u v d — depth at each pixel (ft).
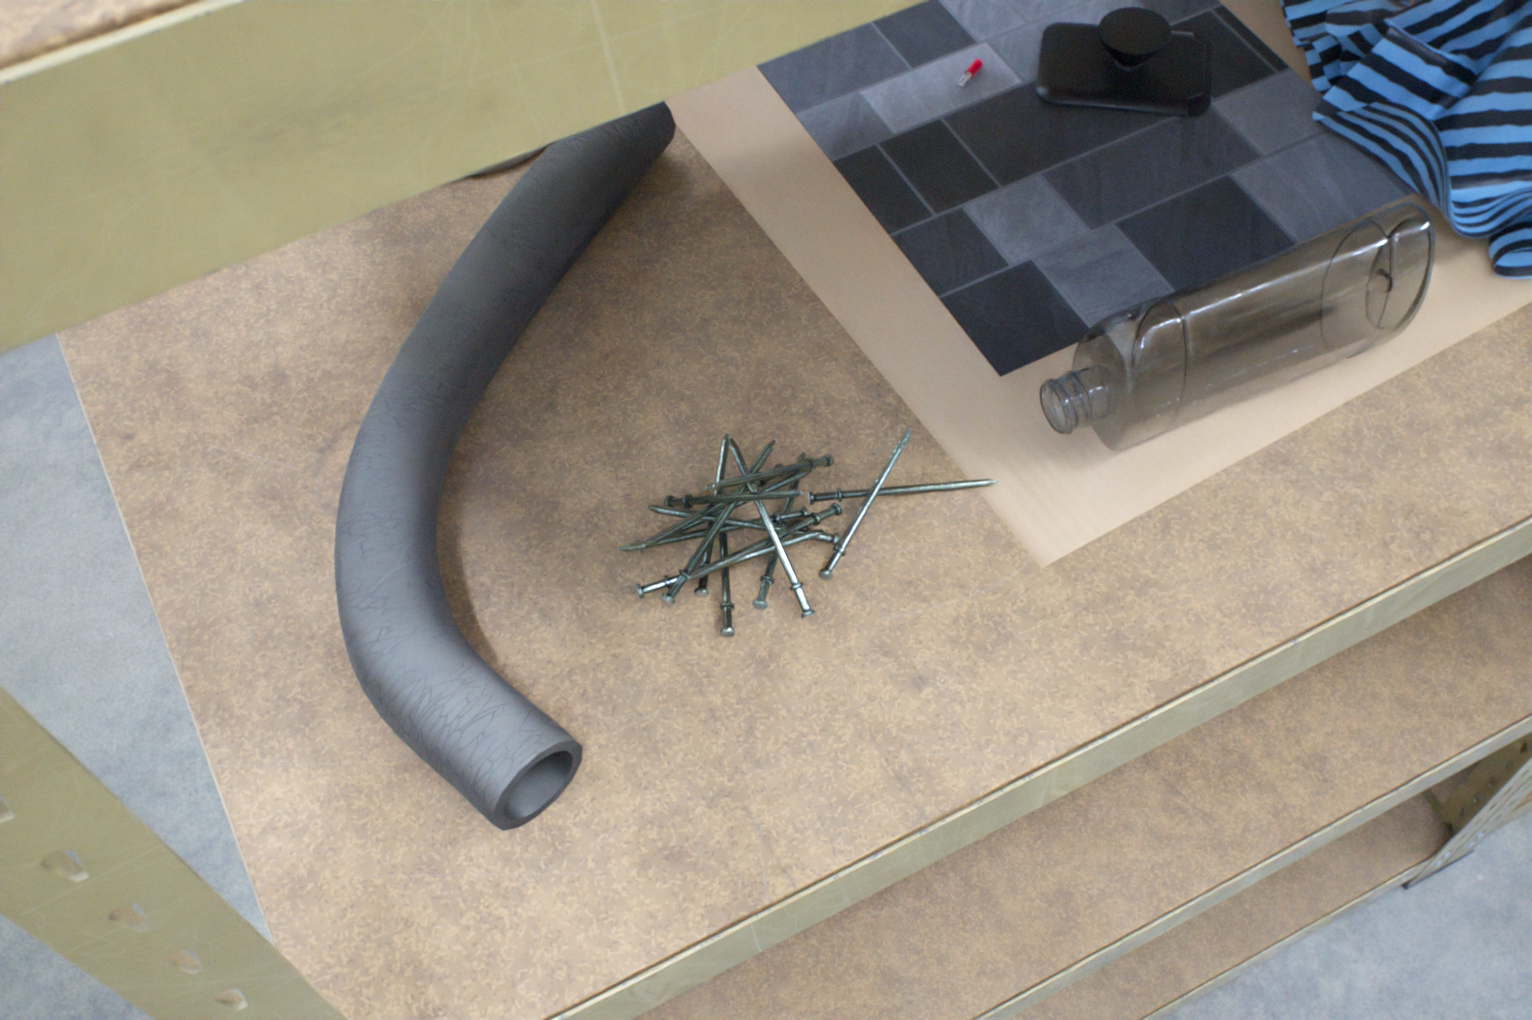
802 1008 3.387
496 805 2.027
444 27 0.741
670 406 2.520
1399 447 2.416
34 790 1.058
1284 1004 4.858
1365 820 3.694
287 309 2.669
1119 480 2.404
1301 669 2.368
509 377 2.567
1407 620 3.835
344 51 0.725
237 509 2.447
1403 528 2.337
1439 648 3.790
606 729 2.214
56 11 0.674
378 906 2.087
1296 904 4.761
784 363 2.558
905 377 2.531
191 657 2.307
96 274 0.757
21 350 6.534
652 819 2.137
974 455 2.442
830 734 2.195
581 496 2.433
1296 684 3.755
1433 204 2.658
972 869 3.540
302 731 2.233
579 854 2.114
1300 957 4.934
